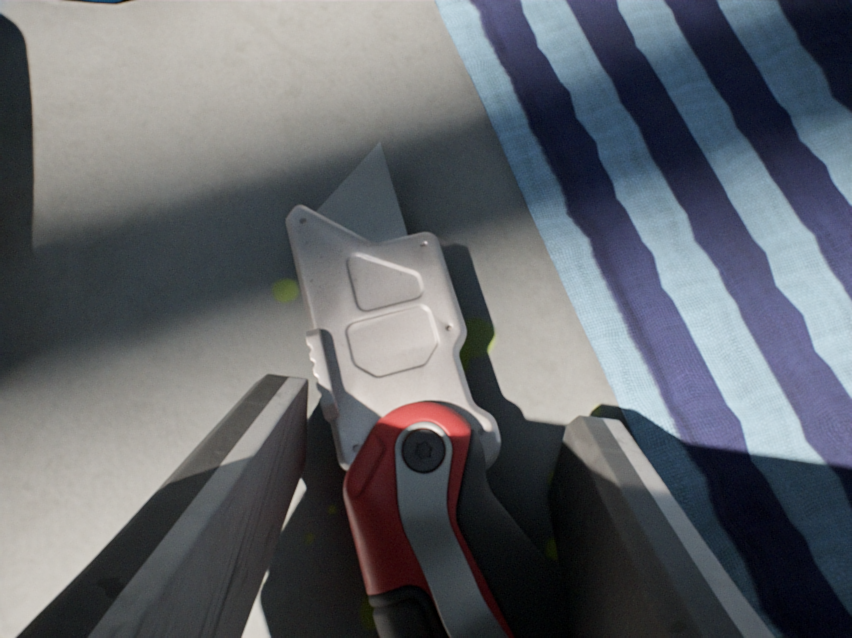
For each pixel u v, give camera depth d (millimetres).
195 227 120
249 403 79
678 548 60
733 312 114
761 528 101
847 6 139
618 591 62
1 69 131
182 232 119
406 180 124
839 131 129
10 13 135
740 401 108
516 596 79
